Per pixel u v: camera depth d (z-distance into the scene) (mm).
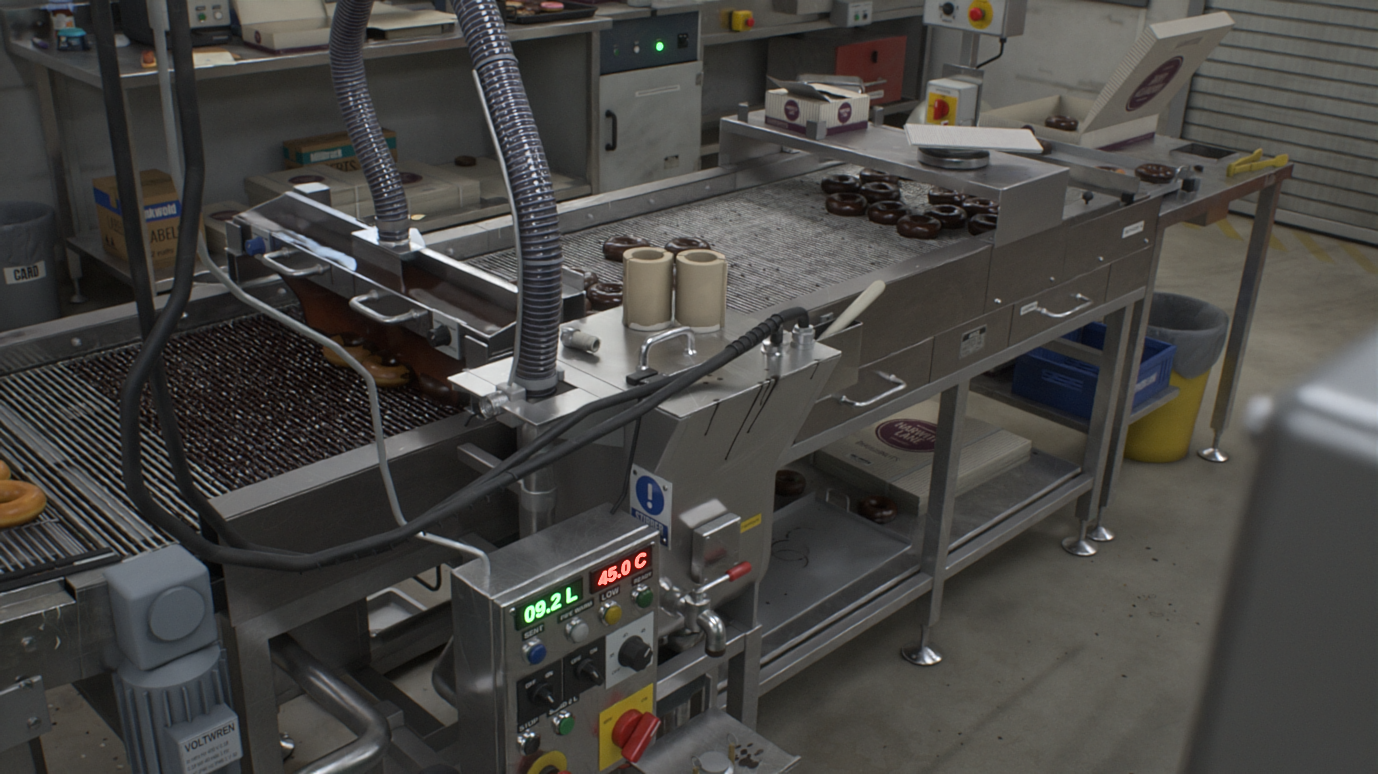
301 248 2005
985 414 4039
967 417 3350
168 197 4240
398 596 2981
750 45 6895
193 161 1030
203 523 1526
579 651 1481
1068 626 3008
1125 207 2857
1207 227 5933
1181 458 3807
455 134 5745
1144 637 2978
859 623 2619
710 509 1747
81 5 4421
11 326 4321
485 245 2491
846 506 2954
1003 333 2643
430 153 5683
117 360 2045
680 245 2509
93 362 1984
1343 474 165
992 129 2670
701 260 1736
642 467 1564
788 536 2874
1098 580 3191
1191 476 3706
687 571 1754
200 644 1452
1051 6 6560
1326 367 178
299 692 1962
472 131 5804
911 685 2789
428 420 1932
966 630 2981
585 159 5506
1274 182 3418
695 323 1716
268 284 2191
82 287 4768
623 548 1485
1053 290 2737
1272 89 5857
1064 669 2858
